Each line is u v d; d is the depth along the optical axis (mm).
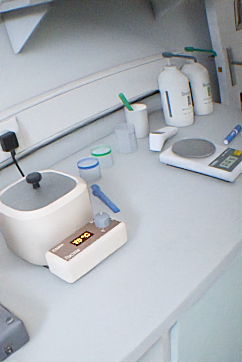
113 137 1100
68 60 949
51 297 663
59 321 618
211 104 1095
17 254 751
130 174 909
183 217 736
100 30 962
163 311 578
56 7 852
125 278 652
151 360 733
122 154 1000
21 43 805
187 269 629
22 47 818
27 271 731
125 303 611
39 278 707
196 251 655
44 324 621
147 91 1095
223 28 1086
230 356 918
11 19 769
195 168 831
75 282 676
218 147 861
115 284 648
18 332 575
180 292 596
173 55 942
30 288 693
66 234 694
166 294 601
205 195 774
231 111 1104
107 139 1097
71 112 964
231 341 873
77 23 910
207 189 789
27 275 722
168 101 1029
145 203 802
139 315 585
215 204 742
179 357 696
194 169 835
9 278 729
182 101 1011
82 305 631
